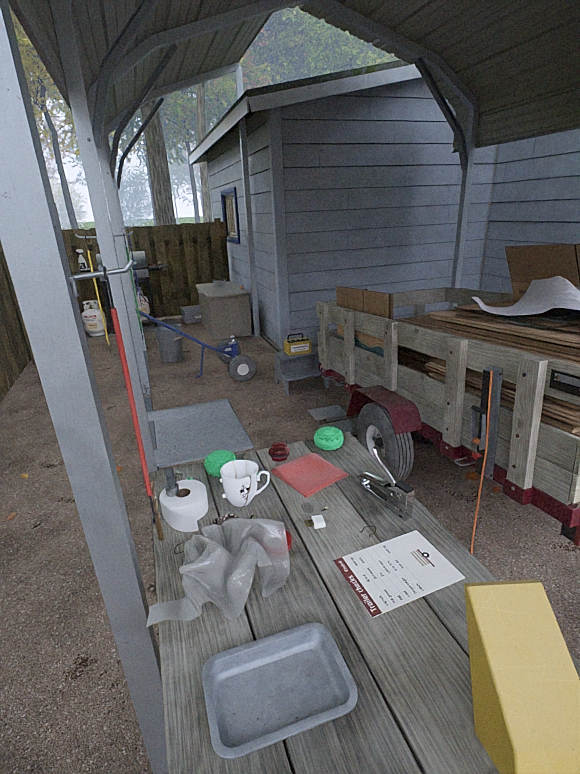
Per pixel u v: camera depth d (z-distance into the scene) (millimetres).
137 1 2328
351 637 689
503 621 530
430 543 869
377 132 4400
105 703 1432
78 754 1299
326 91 3926
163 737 969
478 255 5315
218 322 5417
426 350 2098
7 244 549
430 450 2811
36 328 593
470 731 558
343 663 618
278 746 552
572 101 3053
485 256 5331
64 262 599
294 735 562
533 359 1467
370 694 606
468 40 3253
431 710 583
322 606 743
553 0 2626
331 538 895
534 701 480
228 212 6716
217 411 3496
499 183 4943
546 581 1811
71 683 1499
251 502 1017
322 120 4197
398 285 5113
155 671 890
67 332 608
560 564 1891
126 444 3061
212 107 32948
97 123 1809
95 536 736
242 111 3916
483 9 2884
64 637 1665
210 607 751
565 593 1752
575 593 1750
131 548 791
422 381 2172
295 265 4622
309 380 4051
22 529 2262
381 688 615
